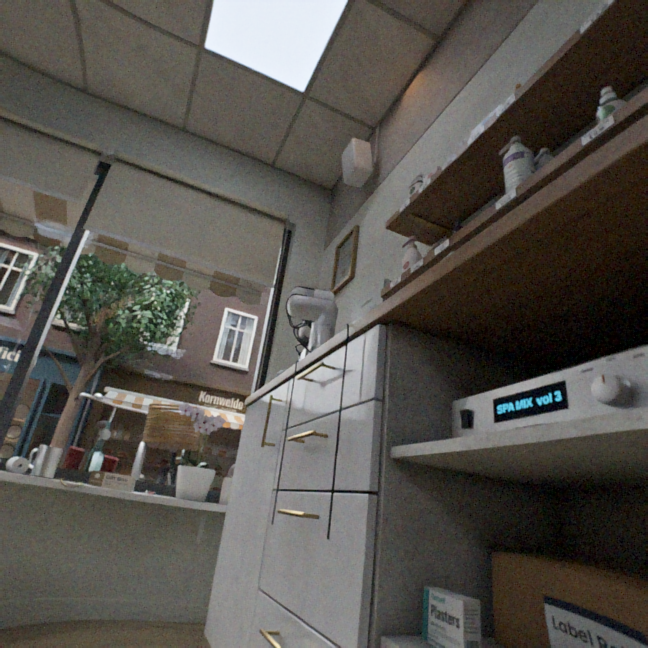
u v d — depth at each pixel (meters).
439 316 0.742
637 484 0.641
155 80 2.326
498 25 1.503
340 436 0.811
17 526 1.657
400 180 1.948
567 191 0.445
